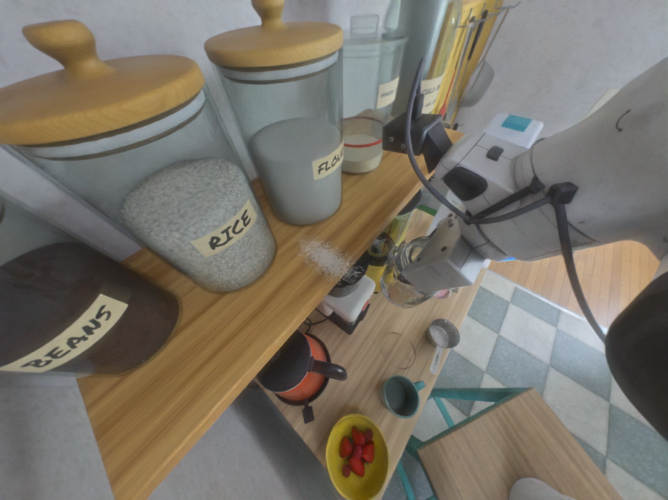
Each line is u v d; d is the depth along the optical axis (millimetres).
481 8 669
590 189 117
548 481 460
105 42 174
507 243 163
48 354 125
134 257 265
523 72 879
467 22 642
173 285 238
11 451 170
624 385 89
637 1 640
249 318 211
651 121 95
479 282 706
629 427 1127
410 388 493
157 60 126
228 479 326
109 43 176
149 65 118
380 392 507
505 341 1406
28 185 181
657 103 94
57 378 277
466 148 168
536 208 138
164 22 193
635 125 99
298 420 516
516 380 1276
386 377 559
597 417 1157
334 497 571
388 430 496
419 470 1073
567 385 1248
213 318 213
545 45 800
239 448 410
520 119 477
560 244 143
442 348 544
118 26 175
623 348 85
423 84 312
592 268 1688
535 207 128
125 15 175
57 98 92
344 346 610
